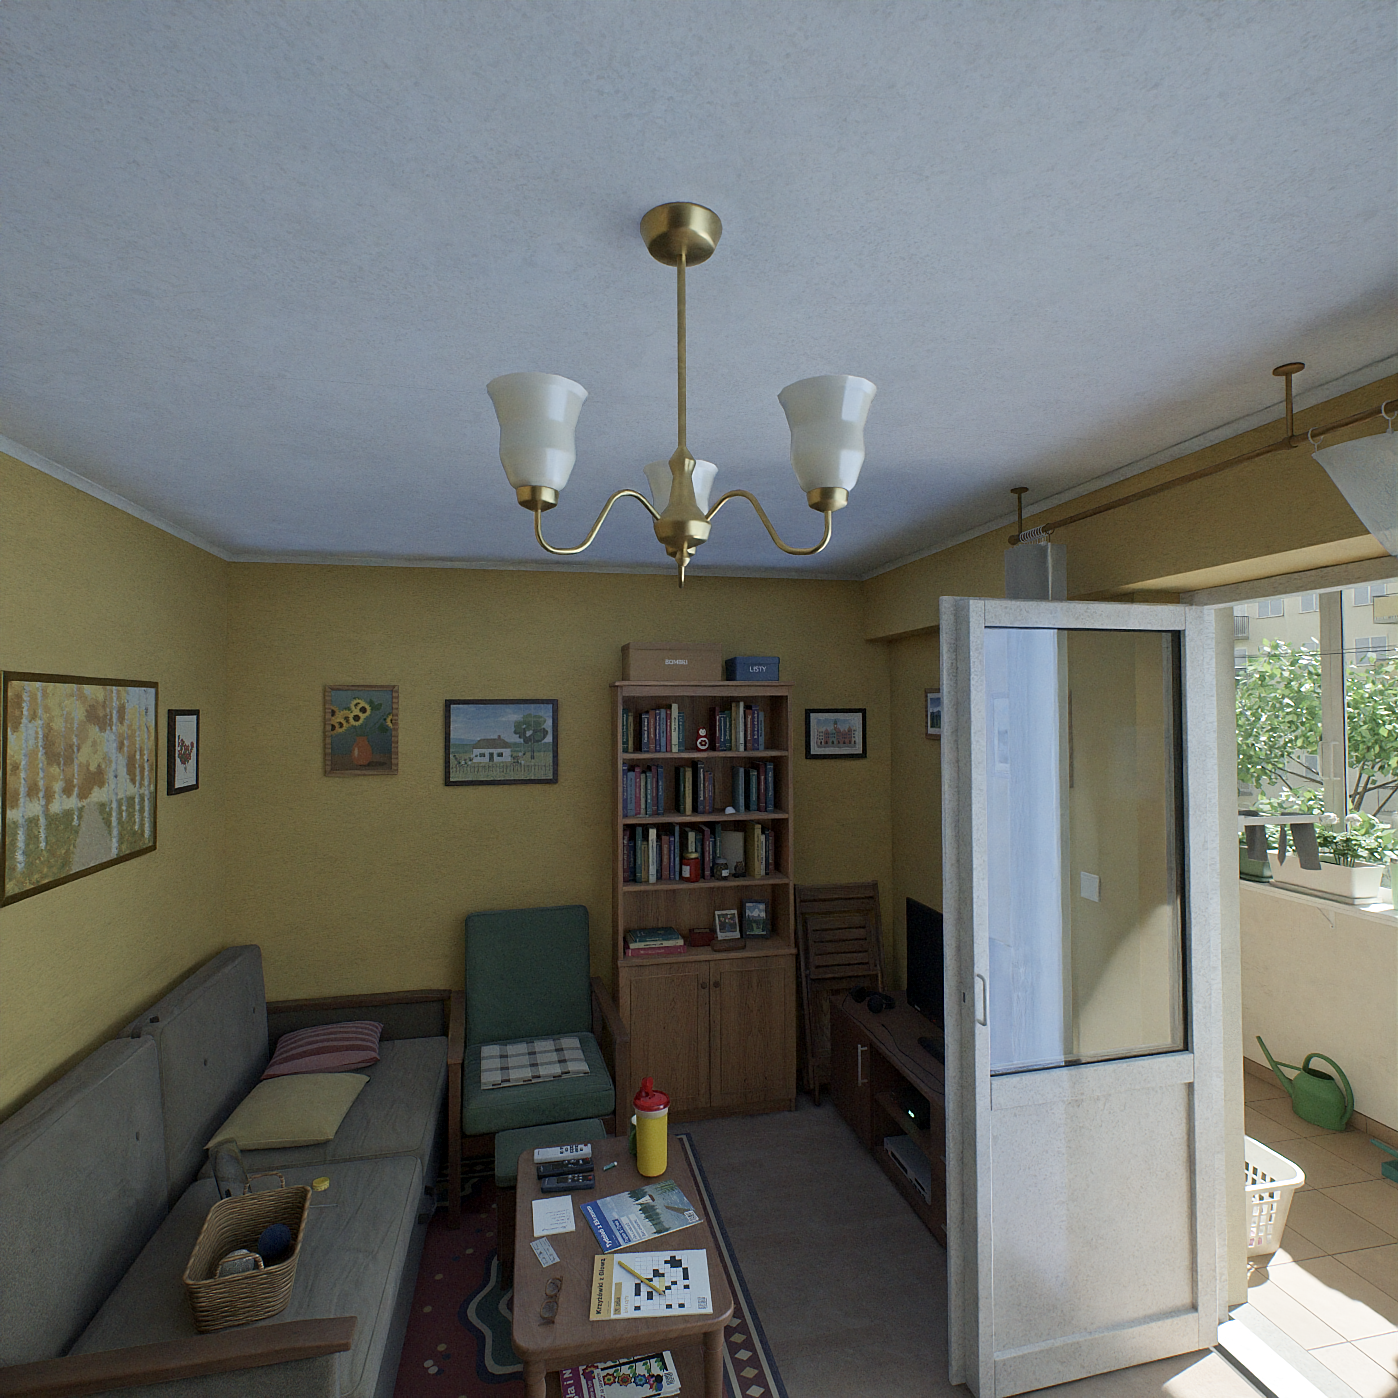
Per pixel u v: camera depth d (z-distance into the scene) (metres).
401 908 3.497
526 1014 3.410
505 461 0.955
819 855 3.906
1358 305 1.322
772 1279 2.514
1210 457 1.946
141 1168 2.158
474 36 0.785
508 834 3.599
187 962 2.990
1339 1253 2.622
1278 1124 3.428
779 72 0.831
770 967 3.528
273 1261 1.968
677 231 1.056
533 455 0.937
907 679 3.819
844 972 3.783
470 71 0.828
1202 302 1.310
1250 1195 2.567
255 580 3.404
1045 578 2.318
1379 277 1.236
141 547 2.640
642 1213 2.114
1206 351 1.491
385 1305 1.878
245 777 3.378
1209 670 2.366
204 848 3.145
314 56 0.808
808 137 0.926
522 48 0.799
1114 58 0.815
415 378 1.594
